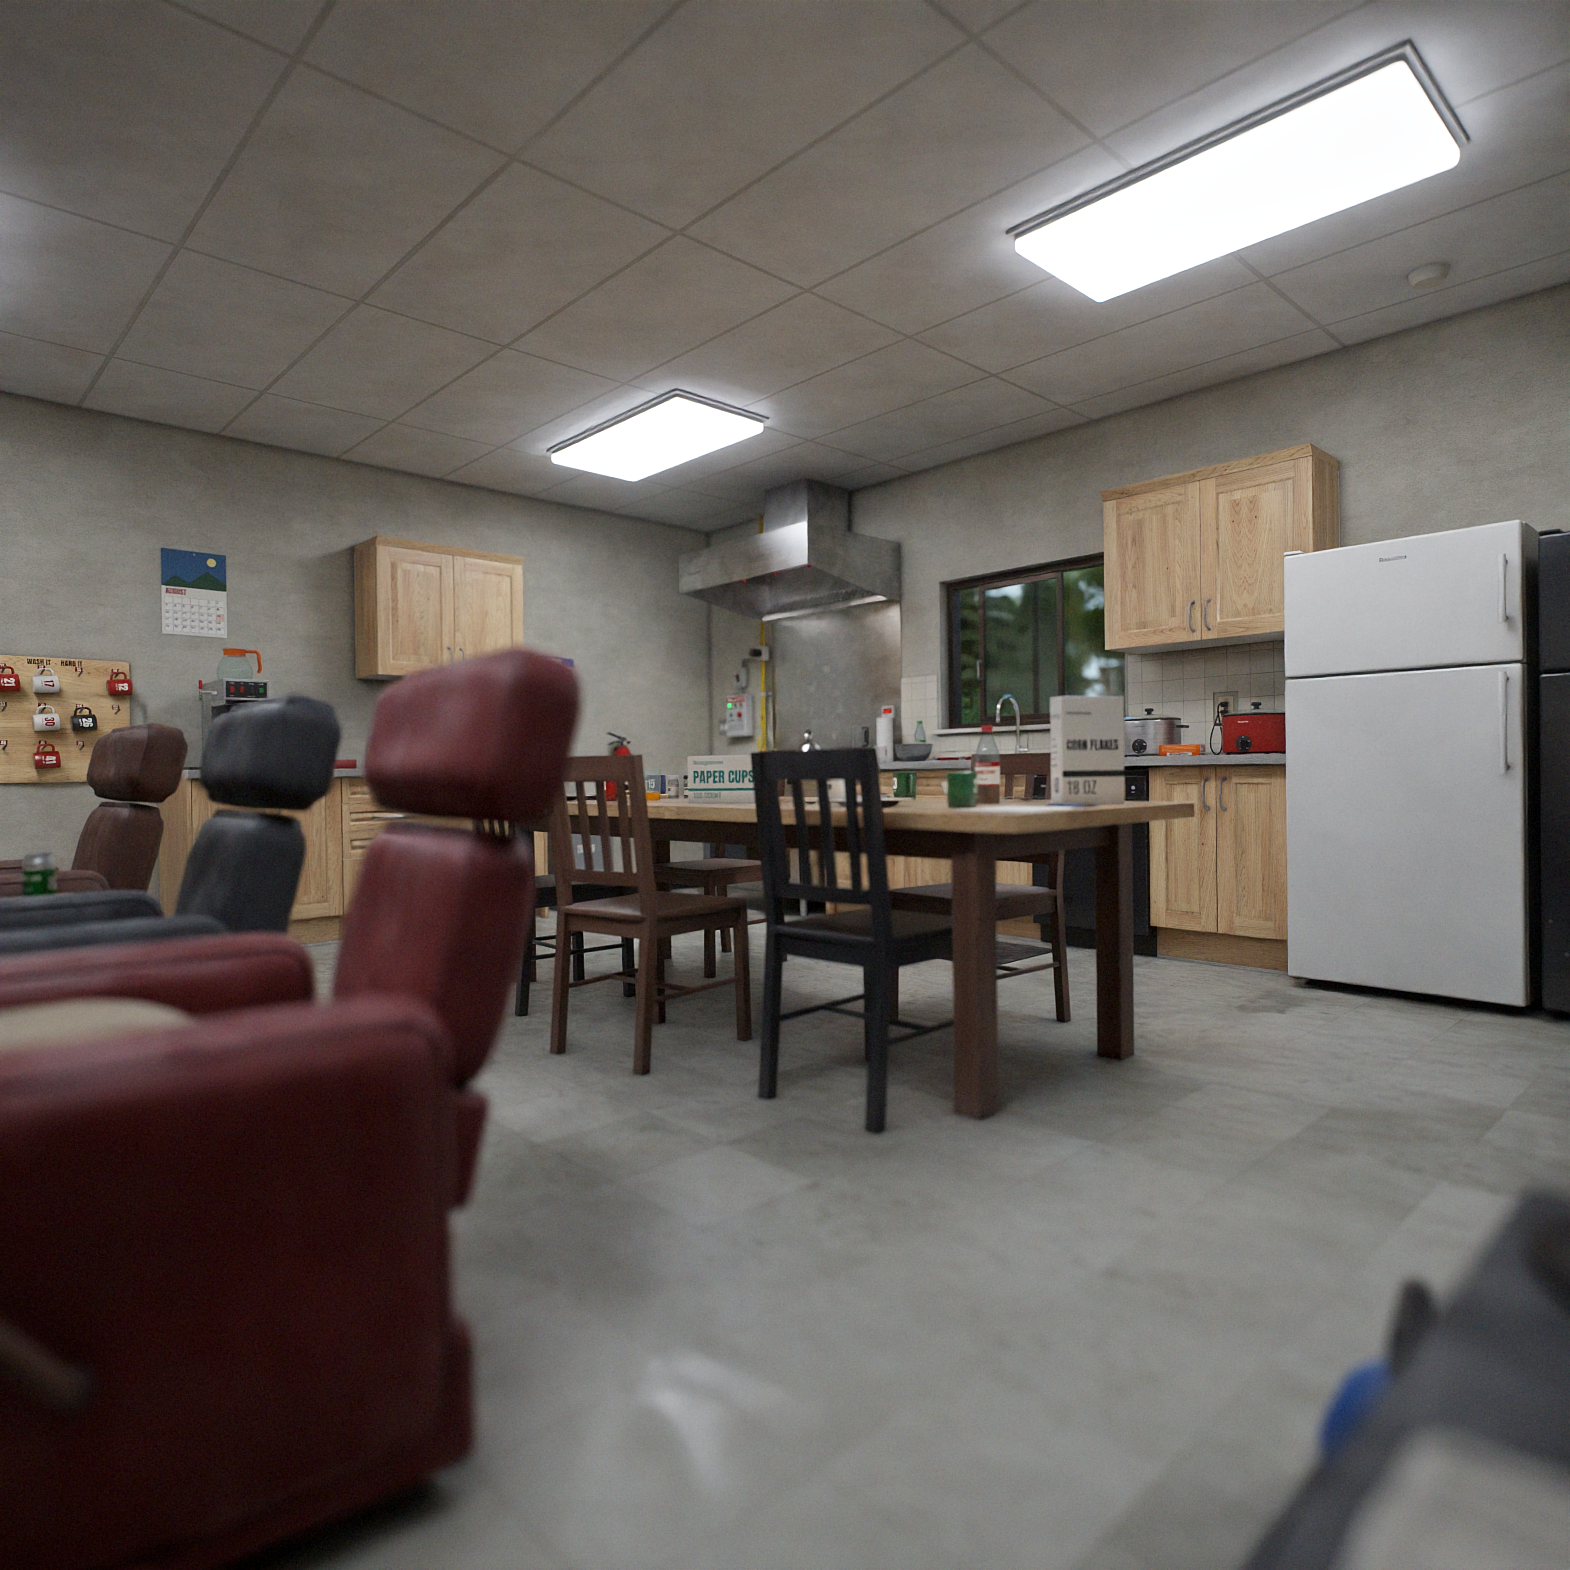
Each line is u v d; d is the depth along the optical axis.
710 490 6.484
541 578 6.639
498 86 2.657
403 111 2.752
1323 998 3.682
